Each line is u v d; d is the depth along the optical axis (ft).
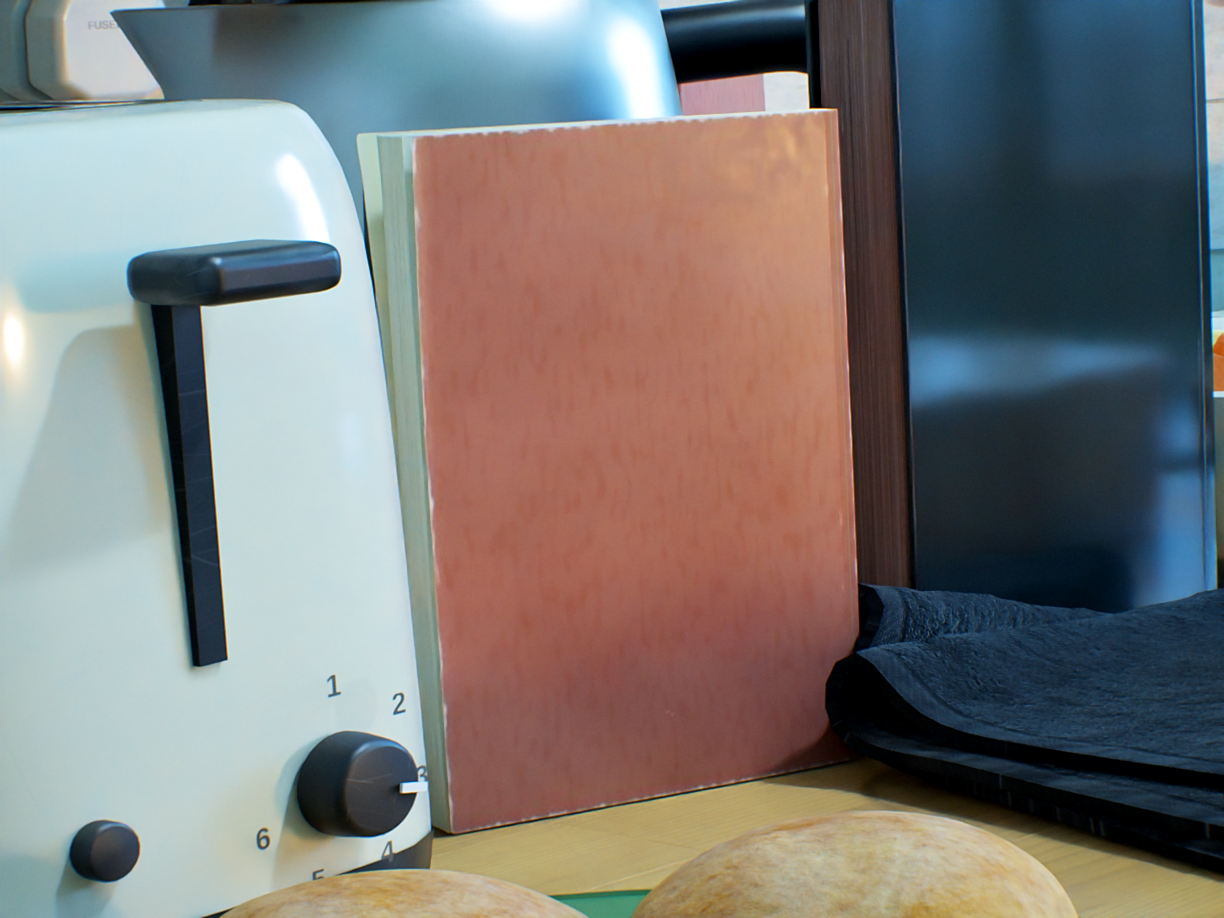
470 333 2.357
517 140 2.352
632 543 2.454
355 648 2.139
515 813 2.432
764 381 2.497
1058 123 2.762
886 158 2.601
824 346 2.524
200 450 2.011
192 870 2.036
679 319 2.449
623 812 2.461
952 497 2.688
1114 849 2.305
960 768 2.425
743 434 2.493
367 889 1.722
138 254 1.988
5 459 1.915
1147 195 2.879
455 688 2.392
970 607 2.663
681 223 2.437
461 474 2.371
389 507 2.180
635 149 2.406
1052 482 2.799
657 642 2.477
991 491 2.733
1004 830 2.368
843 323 2.531
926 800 2.463
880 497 2.661
